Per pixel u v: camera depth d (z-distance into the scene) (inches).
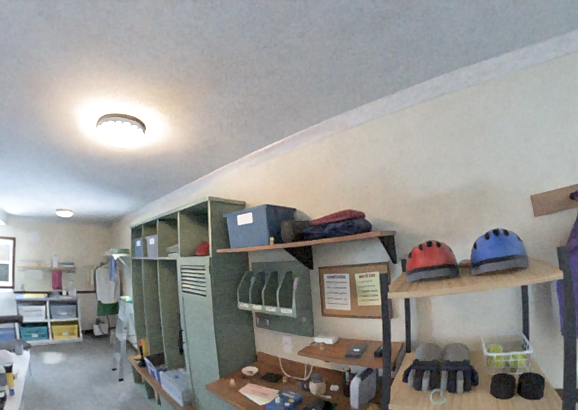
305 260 49.52
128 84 33.63
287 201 59.09
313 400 35.52
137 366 77.77
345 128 50.05
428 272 24.38
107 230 184.43
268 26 26.57
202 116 46.55
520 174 25.76
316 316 48.72
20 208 104.45
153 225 96.82
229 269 59.12
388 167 42.90
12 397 28.42
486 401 14.71
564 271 11.72
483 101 30.51
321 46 30.29
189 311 59.58
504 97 27.70
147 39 25.83
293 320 51.48
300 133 56.36
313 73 36.22
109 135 42.50
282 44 29.84
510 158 27.10
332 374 42.35
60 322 129.42
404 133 41.16
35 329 105.67
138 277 101.07
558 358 16.42
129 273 140.06
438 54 29.48
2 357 37.53
